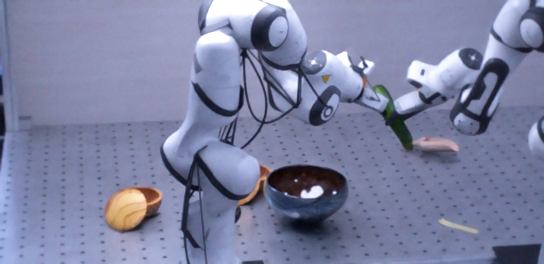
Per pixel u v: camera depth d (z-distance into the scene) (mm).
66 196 3432
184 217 2673
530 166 3685
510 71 2929
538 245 3156
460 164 3689
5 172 3573
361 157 3723
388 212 3377
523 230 3292
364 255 3144
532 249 3135
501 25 2883
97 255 3117
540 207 3425
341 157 3720
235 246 3176
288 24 2707
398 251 3168
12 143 3771
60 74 3854
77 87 3879
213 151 2717
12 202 3390
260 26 2652
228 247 2817
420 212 3381
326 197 3203
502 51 2908
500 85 2944
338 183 3363
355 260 3118
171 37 3866
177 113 3966
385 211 3383
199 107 2684
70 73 3858
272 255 3135
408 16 3965
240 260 2877
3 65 3773
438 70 3110
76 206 3375
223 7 2710
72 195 3439
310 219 3225
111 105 3920
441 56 4036
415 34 3992
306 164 3391
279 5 2774
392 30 3974
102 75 3877
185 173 2756
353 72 3079
